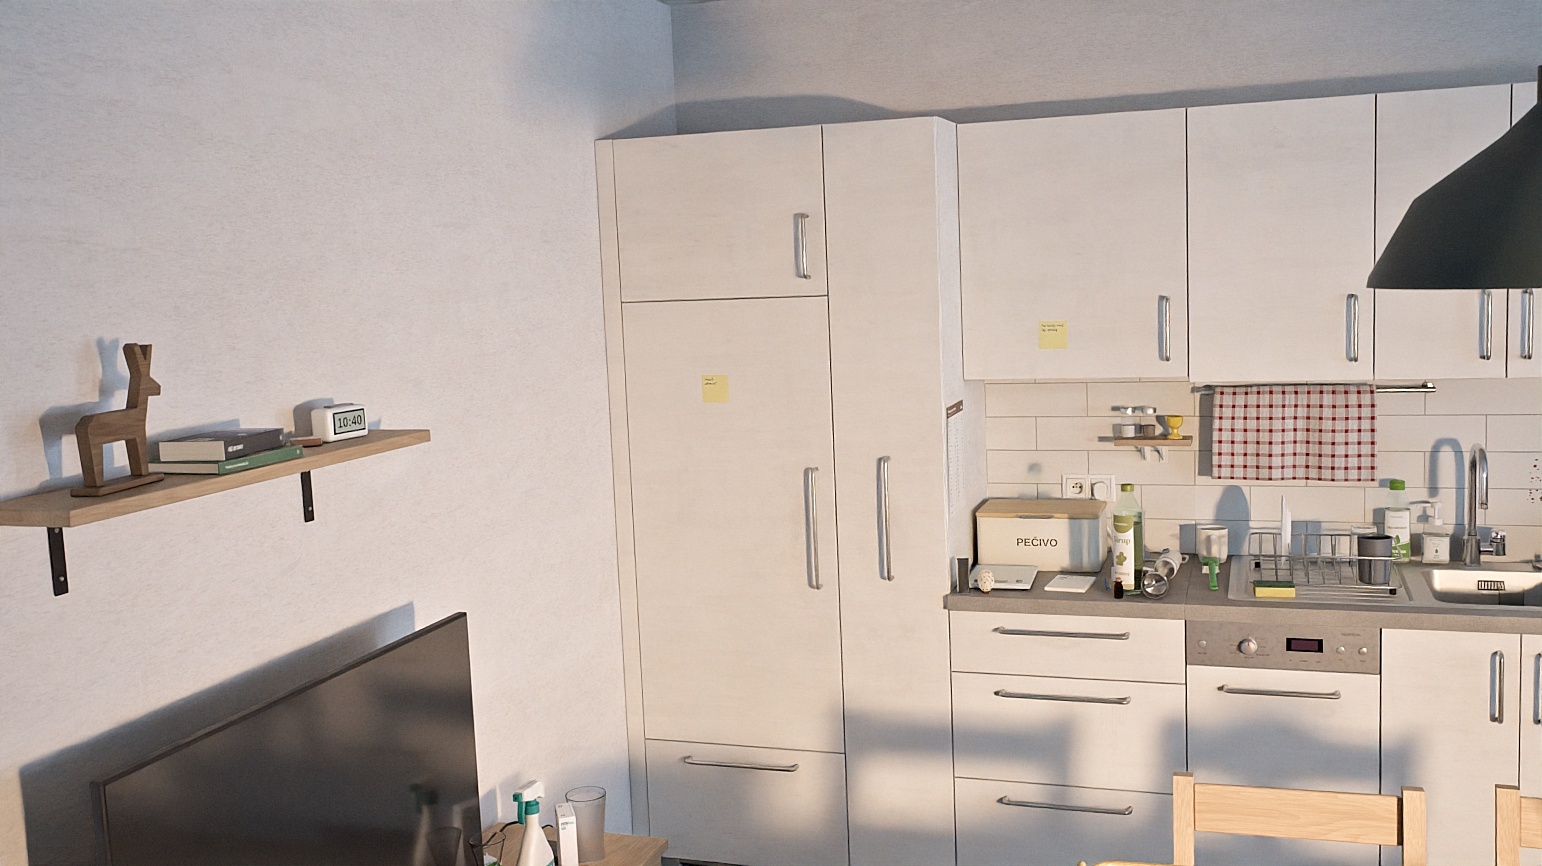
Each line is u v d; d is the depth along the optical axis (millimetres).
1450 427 3857
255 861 2283
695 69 4429
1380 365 3596
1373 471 3859
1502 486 3834
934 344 3681
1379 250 3564
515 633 3501
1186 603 3549
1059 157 3786
